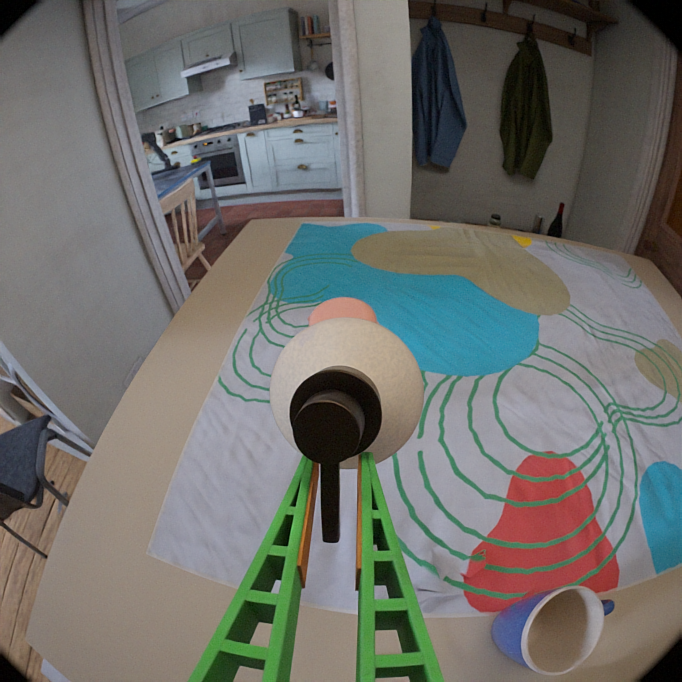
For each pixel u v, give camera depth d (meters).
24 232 0.604
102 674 0.178
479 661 0.209
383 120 0.768
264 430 0.455
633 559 0.236
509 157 1.315
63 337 0.817
